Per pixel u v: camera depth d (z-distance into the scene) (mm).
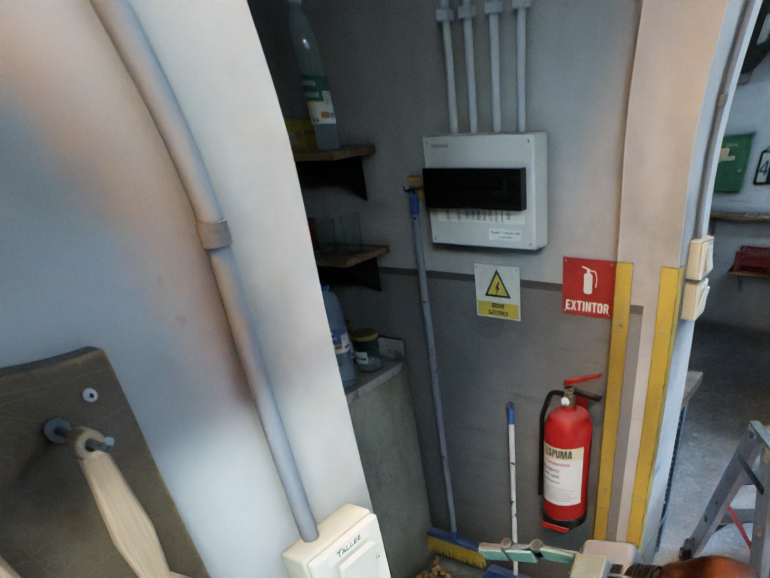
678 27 1063
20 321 291
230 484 437
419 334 1908
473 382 1915
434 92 1406
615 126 1255
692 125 1110
